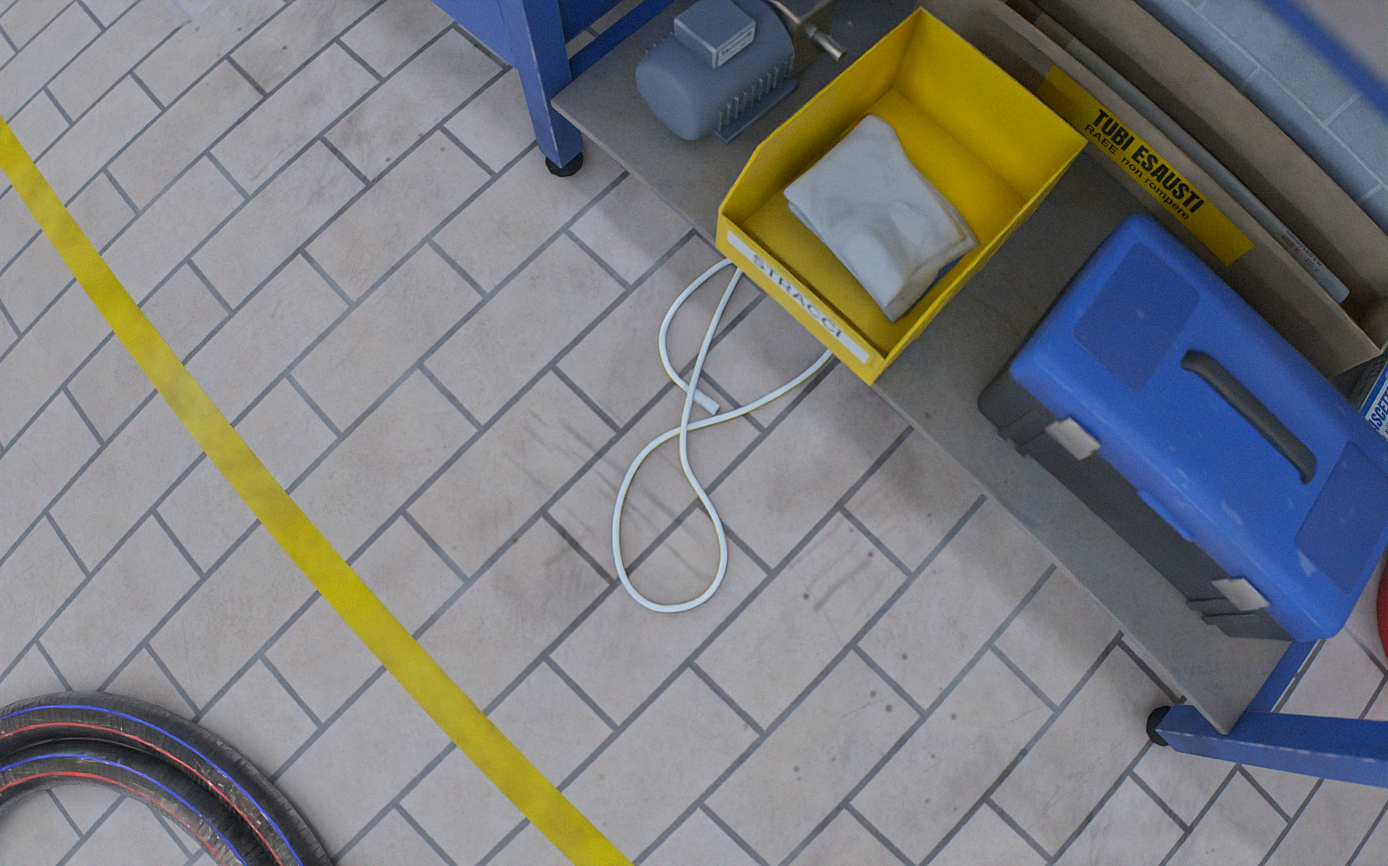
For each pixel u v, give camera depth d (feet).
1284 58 2.723
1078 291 2.437
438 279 3.721
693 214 3.111
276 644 3.402
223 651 3.396
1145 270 2.422
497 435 3.574
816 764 3.288
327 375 3.638
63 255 3.792
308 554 3.478
